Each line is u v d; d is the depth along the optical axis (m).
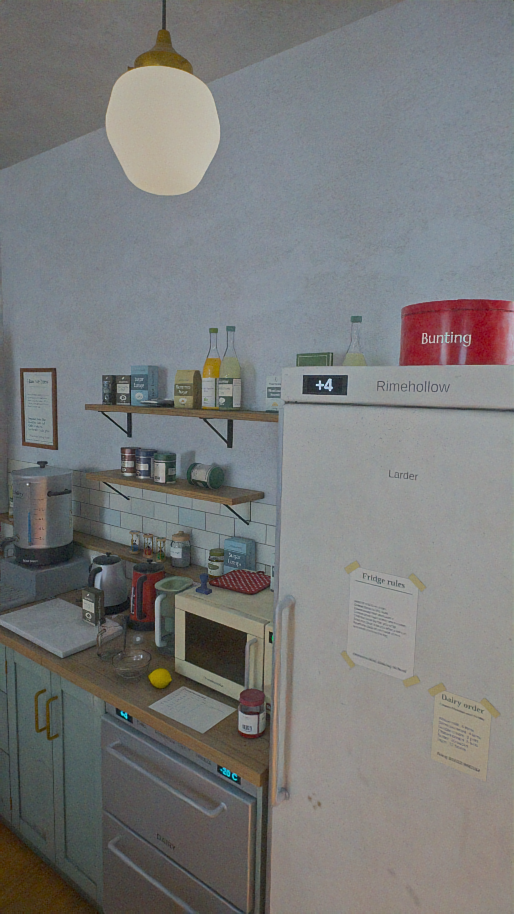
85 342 2.728
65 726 1.949
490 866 1.070
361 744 1.222
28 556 2.489
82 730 1.887
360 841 1.244
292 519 1.282
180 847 1.582
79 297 2.727
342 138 1.819
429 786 1.133
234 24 1.788
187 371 2.183
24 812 2.182
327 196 1.870
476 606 1.044
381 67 1.721
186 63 1.079
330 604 1.239
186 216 2.259
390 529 1.137
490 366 0.994
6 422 3.237
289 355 2.015
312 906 1.343
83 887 1.953
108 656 1.956
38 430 3.026
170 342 2.375
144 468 2.347
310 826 1.326
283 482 1.289
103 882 1.834
